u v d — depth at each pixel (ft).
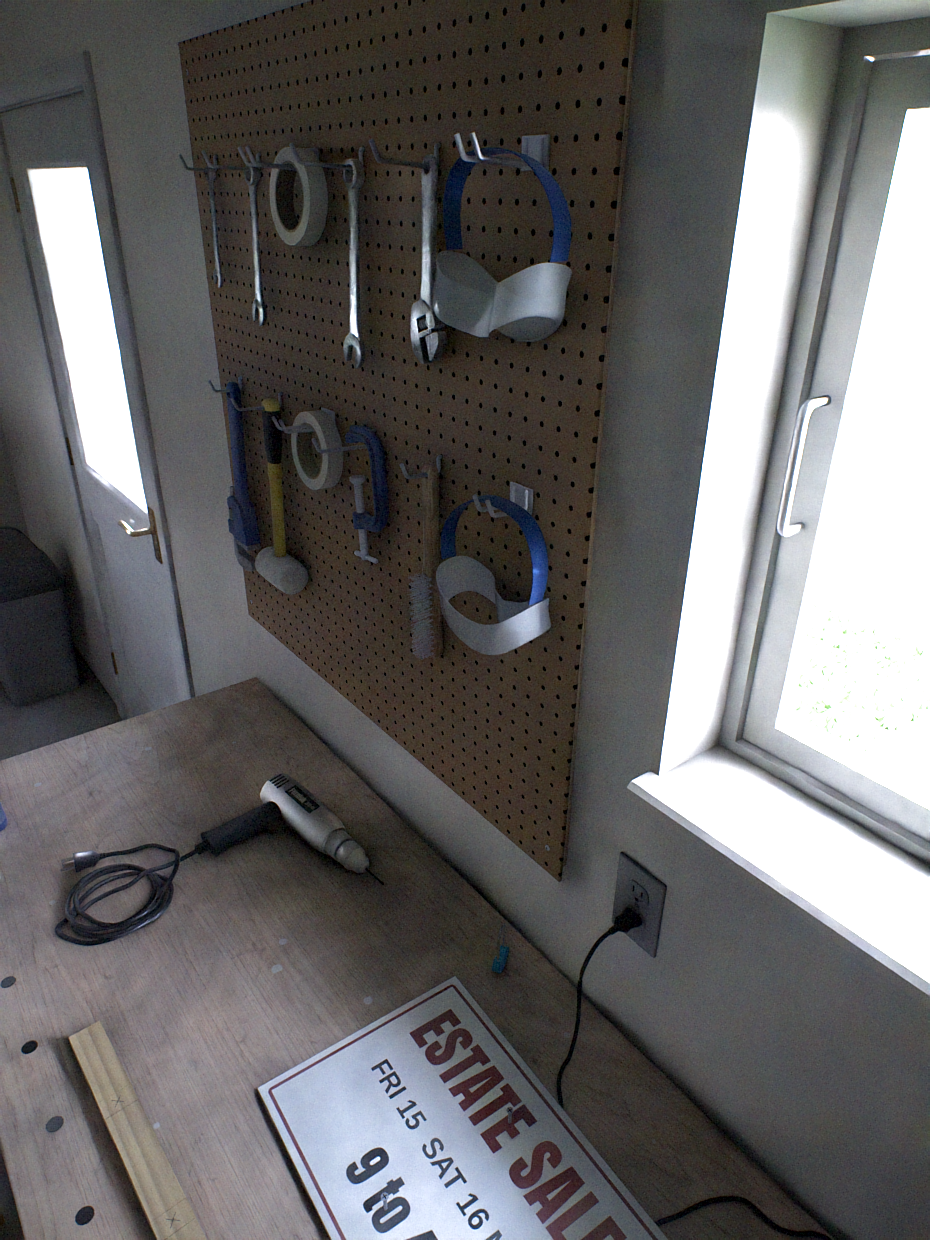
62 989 3.671
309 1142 3.059
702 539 2.592
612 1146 3.086
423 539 3.510
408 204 3.101
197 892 4.179
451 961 3.817
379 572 4.057
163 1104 3.215
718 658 2.916
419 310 3.090
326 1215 2.843
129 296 6.111
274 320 4.218
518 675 3.361
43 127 6.693
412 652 4.011
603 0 2.210
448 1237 2.781
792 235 2.310
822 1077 2.737
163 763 5.107
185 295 5.261
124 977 3.729
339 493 4.166
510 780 3.623
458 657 3.689
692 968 3.111
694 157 2.206
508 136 2.611
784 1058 2.854
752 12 1.984
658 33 2.192
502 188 2.693
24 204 7.804
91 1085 3.215
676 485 2.553
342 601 4.476
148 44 4.694
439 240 3.015
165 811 4.716
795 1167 2.958
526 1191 2.906
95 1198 2.916
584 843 3.443
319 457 4.233
